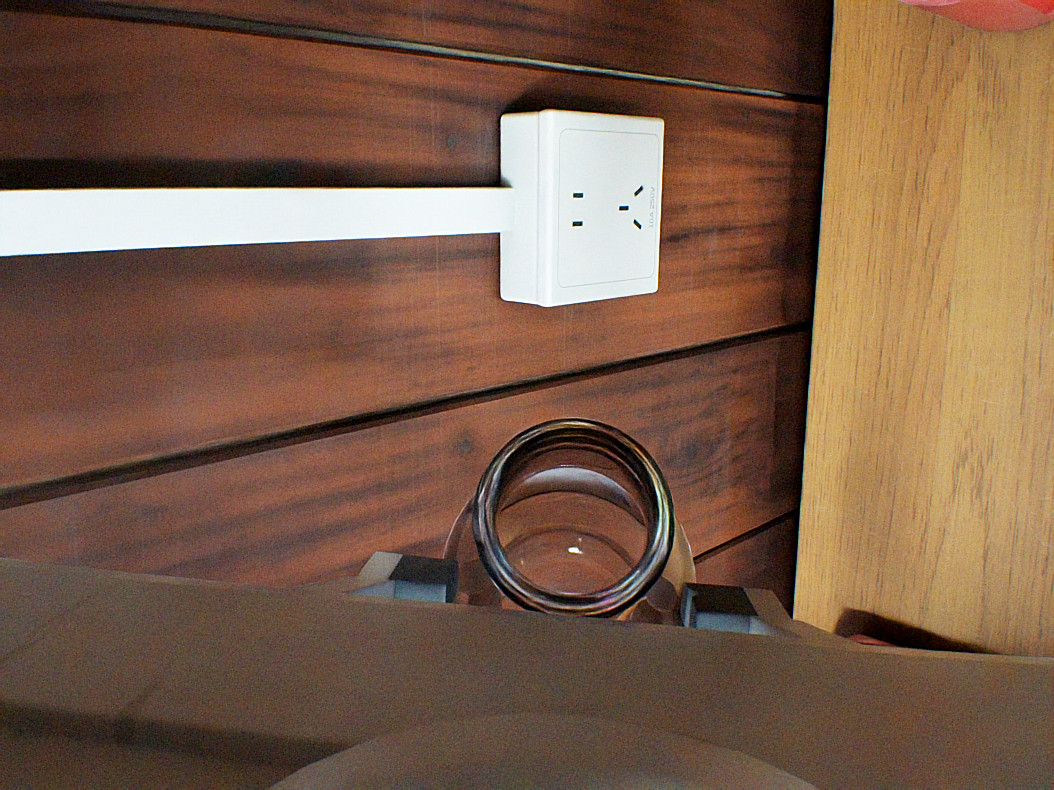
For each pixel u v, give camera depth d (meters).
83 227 0.302
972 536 0.566
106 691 0.083
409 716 0.083
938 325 0.563
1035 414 0.530
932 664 0.103
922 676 0.099
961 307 0.552
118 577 0.112
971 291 0.546
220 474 0.364
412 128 0.405
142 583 0.110
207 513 0.363
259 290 0.364
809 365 0.697
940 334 0.563
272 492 0.382
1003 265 0.531
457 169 0.426
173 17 0.334
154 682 0.086
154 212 0.318
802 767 0.079
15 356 0.304
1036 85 0.504
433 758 0.051
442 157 0.419
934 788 0.076
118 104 0.315
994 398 0.545
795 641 0.108
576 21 0.467
